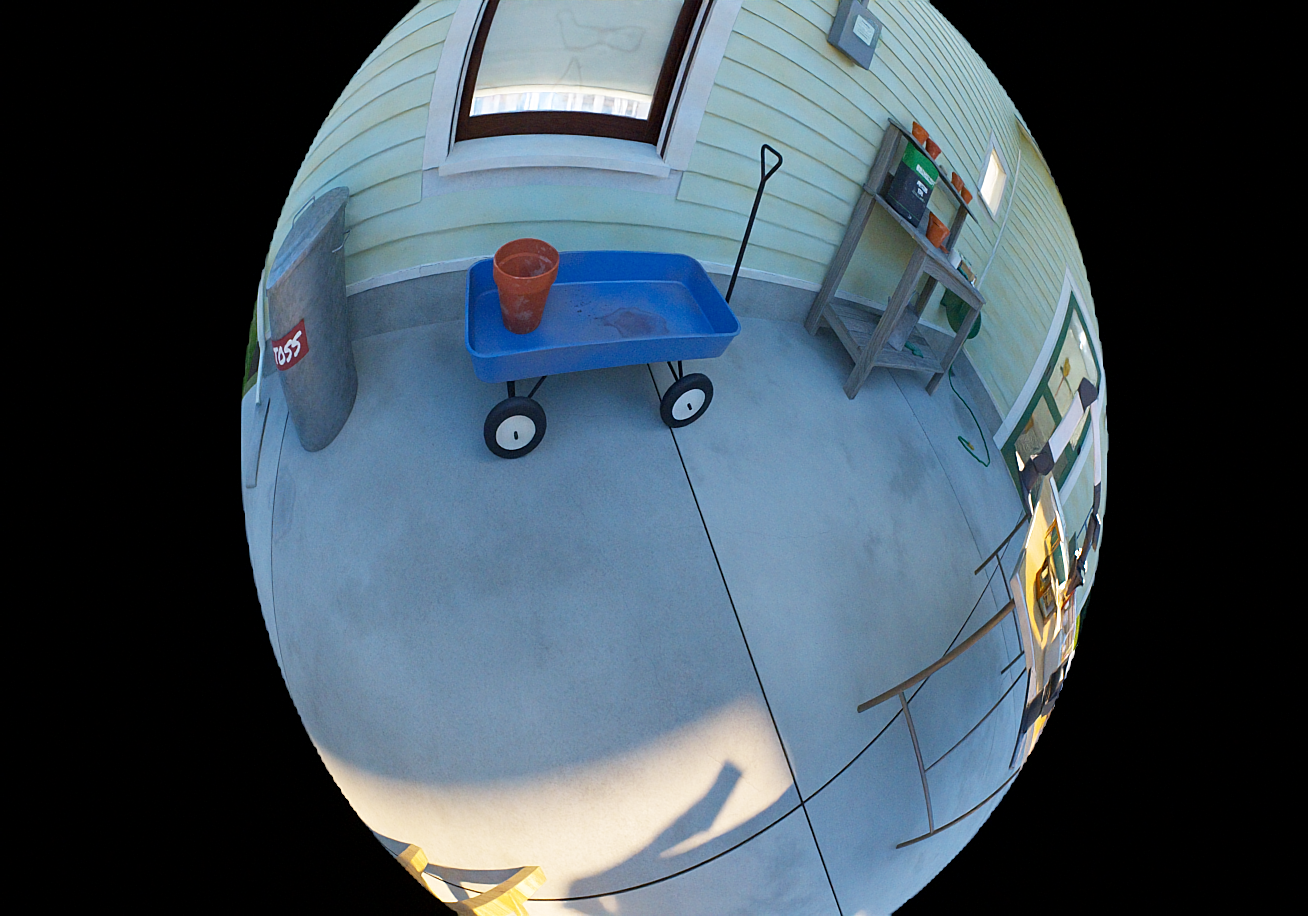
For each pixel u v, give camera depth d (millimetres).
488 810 569
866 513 1494
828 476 1537
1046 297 1726
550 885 490
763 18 904
